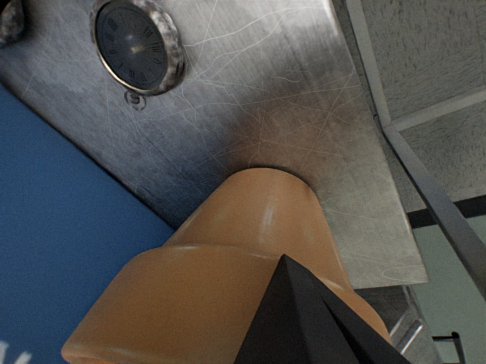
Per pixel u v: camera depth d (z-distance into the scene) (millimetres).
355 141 138
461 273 838
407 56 728
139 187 207
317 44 110
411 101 808
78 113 166
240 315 59
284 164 159
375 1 660
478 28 649
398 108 831
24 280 132
